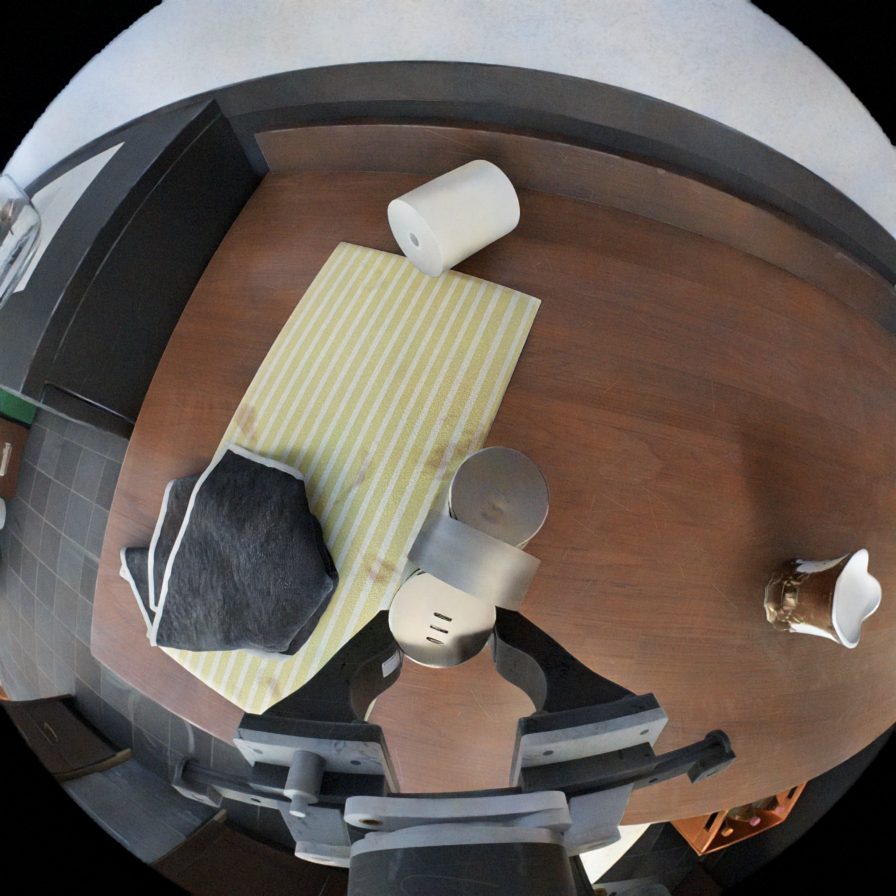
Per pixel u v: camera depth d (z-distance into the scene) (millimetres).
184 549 226
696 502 246
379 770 80
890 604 206
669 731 202
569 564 239
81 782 469
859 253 241
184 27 151
